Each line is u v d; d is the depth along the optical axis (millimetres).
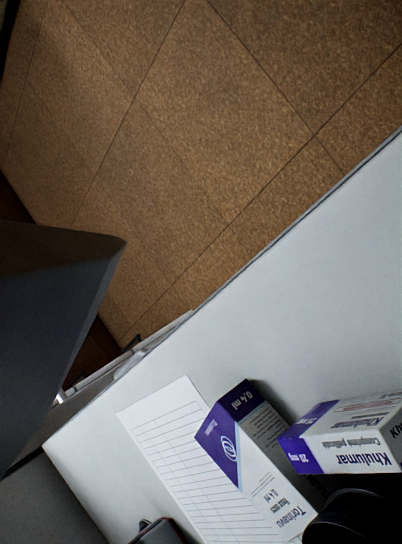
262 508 501
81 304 51
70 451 974
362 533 346
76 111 2357
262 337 449
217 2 1591
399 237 318
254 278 425
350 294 364
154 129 2048
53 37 2240
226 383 516
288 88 1556
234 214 1947
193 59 1759
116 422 753
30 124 2688
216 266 2145
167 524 764
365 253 341
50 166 2725
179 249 2266
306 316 402
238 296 448
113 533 1026
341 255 355
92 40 2072
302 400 448
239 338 471
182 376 569
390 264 331
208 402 555
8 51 2541
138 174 2240
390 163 302
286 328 424
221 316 476
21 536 1075
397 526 346
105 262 52
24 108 2663
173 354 562
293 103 1568
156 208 2255
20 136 2815
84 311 54
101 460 873
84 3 2009
